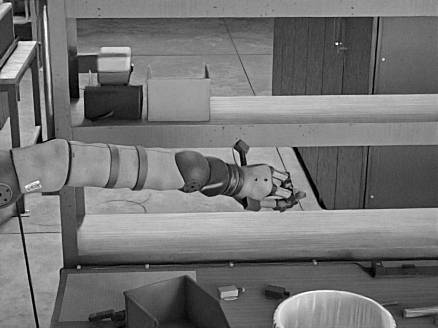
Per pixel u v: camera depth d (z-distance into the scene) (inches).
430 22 130.51
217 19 373.47
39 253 156.02
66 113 72.90
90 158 53.47
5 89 163.06
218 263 79.20
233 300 71.81
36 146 53.07
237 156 206.35
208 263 79.13
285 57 218.44
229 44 325.50
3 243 159.85
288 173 61.91
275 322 47.80
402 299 72.20
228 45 323.82
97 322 67.49
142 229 83.25
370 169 138.65
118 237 81.49
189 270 76.87
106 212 173.88
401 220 85.78
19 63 173.34
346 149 149.46
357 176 141.53
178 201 179.63
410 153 138.11
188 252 78.63
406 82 133.72
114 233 82.33
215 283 74.60
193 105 74.90
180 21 368.44
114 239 81.07
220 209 175.80
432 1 71.66
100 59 75.36
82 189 85.53
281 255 79.34
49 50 75.43
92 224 84.27
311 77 182.18
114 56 75.63
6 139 217.05
